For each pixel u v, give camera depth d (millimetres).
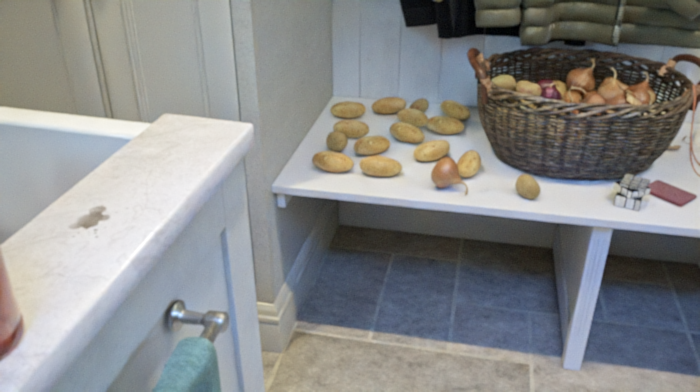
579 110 1463
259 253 1637
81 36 1446
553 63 1847
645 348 1780
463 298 1975
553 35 1788
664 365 1722
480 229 2241
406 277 2070
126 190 655
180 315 674
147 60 1455
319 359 1744
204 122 811
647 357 1749
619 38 1771
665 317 1896
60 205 628
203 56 1410
